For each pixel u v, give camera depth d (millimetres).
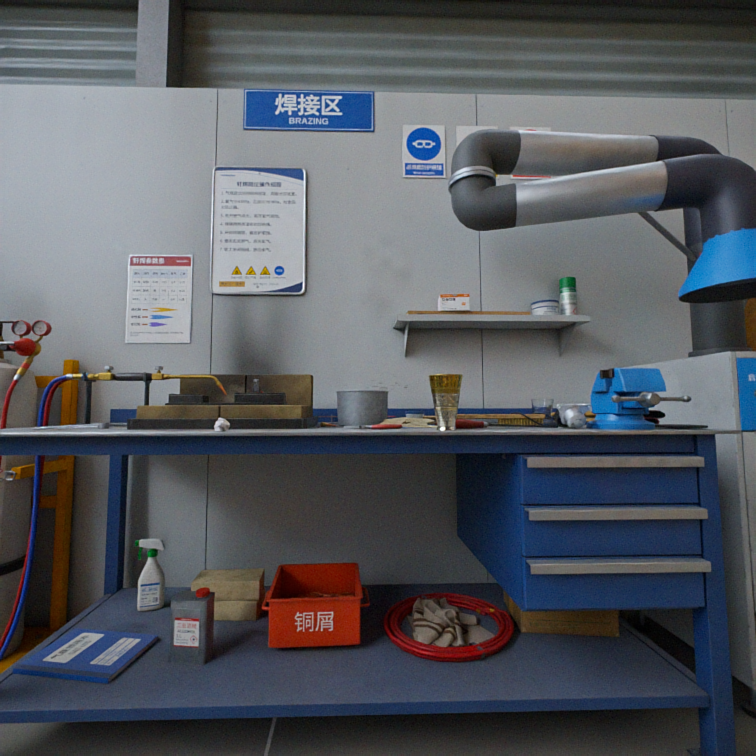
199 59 2101
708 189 1264
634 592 1014
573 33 2176
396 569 1721
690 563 996
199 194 1818
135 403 1741
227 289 1780
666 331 1832
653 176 1292
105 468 1718
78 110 1831
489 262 1833
